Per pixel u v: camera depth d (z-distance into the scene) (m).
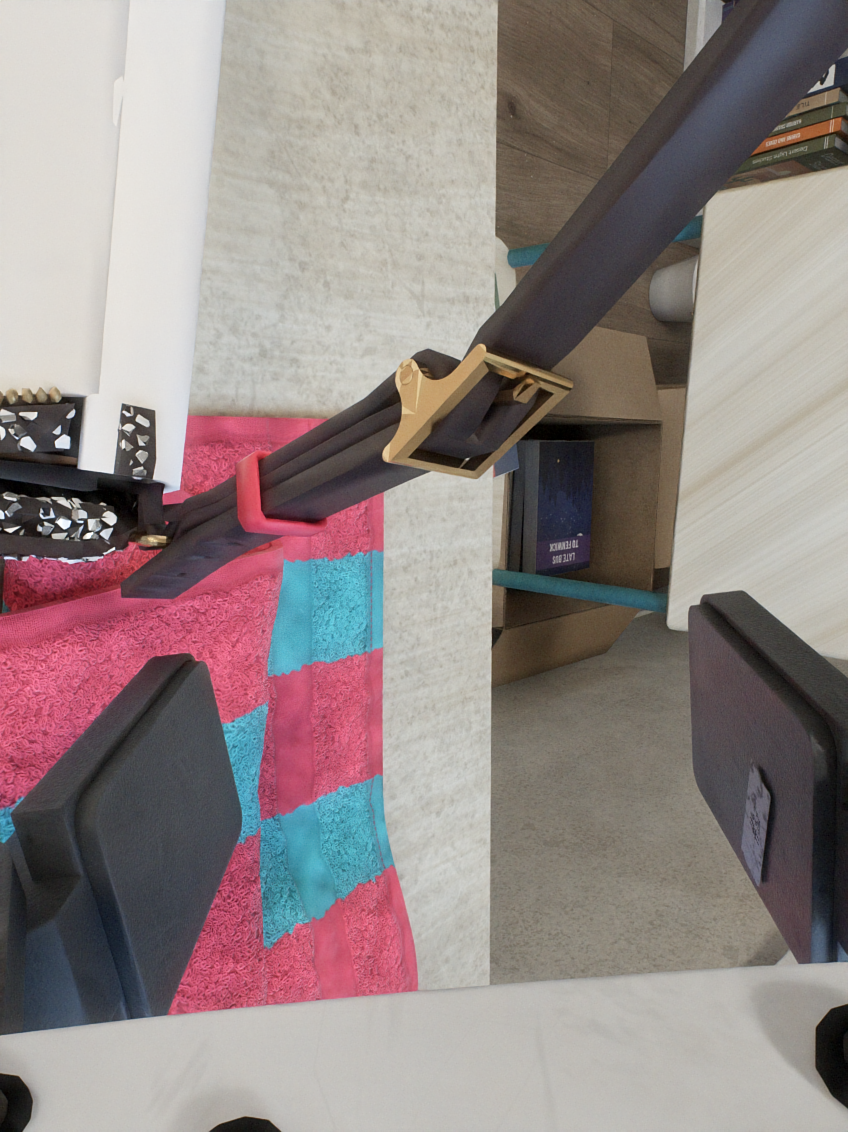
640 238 0.062
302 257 0.277
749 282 0.622
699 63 0.054
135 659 0.235
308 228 0.277
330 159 0.280
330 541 0.297
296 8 0.263
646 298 1.776
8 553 0.109
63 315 0.108
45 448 0.108
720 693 0.096
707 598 0.103
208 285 0.253
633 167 0.057
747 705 0.087
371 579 0.314
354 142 0.286
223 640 0.251
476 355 0.065
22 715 0.213
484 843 0.397
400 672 0.338
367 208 0.294
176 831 0.094
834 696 0.074
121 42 0.109
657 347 1.837
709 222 0.638
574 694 1.252
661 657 1.447
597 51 1.535
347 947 0.303
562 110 1.486
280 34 0.260
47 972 0.070
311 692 0.300
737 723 0.091
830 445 0.594
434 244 0.320
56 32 0.104
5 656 0.207
